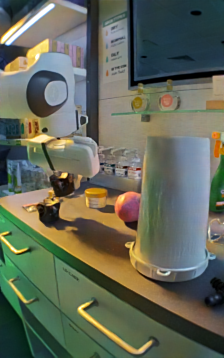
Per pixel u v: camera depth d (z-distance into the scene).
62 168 0.550
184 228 0.304
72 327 0.472
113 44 0.857
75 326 0.460
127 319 0.324
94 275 0.362
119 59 0.851
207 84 0.627
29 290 0.635
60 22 0.948
